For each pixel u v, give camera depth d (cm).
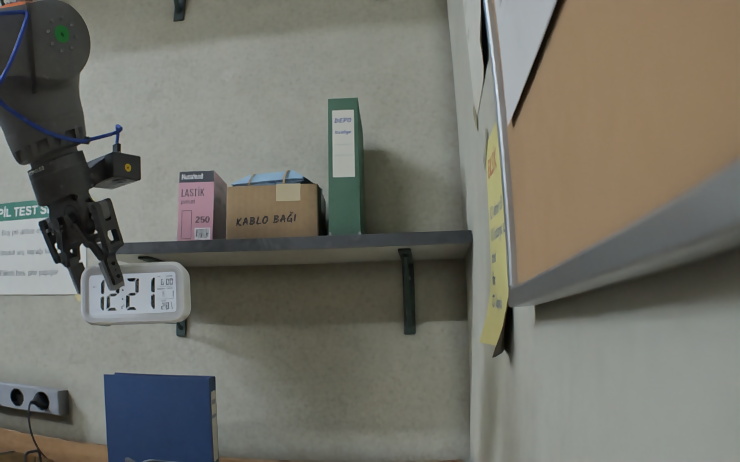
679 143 12.1
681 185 12.1
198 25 122.9
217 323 110.7
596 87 18.3
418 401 104.3
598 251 17.6
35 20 54.2
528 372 41.2
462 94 94.4
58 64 57.1
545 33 25.1
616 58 16.0
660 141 13.2
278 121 116.6
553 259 26.7
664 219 12.1
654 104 13.4
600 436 22.5
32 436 100.7
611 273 16.5
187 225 97.7
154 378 88.0
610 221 17.8
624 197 16.3
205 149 117.3
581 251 19.9
